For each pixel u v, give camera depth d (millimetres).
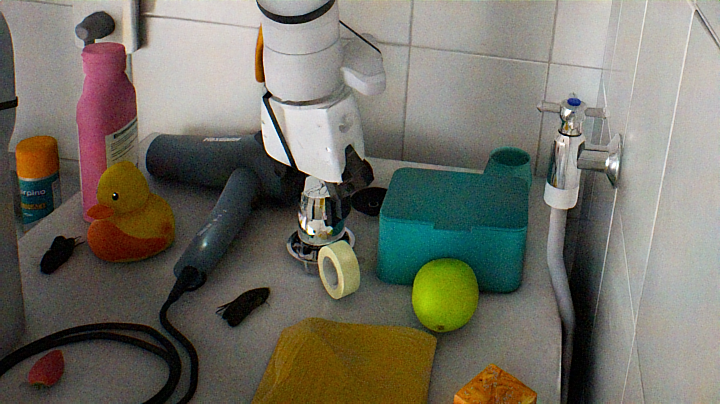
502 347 707
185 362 644
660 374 421
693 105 422
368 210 858
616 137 706
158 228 770
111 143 795
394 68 1039
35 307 685
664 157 490
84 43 976
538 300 779
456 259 733
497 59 1032
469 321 736
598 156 700
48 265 728
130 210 756
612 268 680
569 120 667
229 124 1069
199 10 1020
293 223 859
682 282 395
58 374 600
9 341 632
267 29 650
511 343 713
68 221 813
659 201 488
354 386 623
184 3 1018
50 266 729
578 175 709
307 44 654
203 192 898
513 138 1066
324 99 693
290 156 733
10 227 618
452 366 676
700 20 433
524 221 774
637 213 572
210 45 1035
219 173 873
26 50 1043
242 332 686
